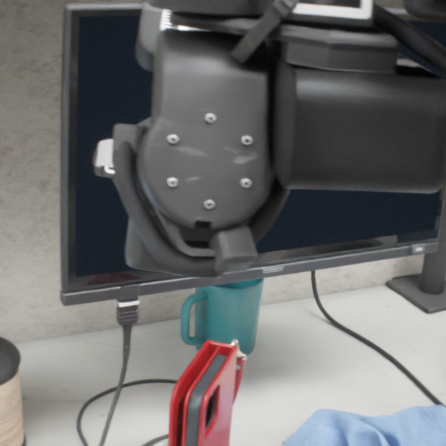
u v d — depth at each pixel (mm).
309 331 1040
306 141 255
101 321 1007
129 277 668
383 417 806
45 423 815
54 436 796
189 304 918
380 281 1185
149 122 346
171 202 279
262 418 854
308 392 907
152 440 798
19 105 869
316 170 259
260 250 715
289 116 261
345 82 254
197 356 647
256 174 282
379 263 1172
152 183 278
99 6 581
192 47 281
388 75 260
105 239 647
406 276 1197
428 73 270
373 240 768
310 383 925
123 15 590
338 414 792
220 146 280
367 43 258
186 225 281
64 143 606
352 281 1161
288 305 1104
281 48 275
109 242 649
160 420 838
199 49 281
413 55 715
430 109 256
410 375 941
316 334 1034
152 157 277
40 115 884
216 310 936
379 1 1021
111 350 963
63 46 583
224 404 655
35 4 838
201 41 283
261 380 925
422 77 262
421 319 1088
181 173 279
